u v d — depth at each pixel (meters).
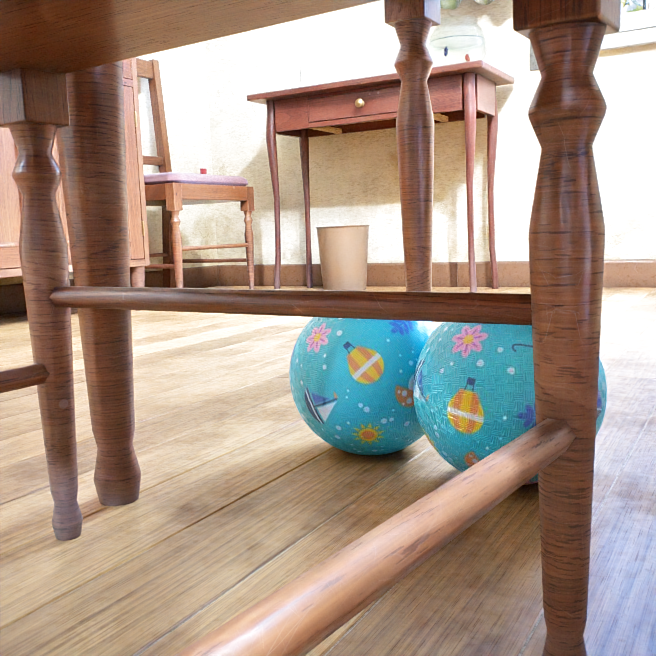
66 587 0.531
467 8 2.862
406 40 1.242
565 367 0.360
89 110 0.633
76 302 0.568
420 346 0.763
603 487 0.689
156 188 2.607
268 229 3.444
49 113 0.570
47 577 0.548
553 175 0.352
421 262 1.285
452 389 0.651
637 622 0.456
